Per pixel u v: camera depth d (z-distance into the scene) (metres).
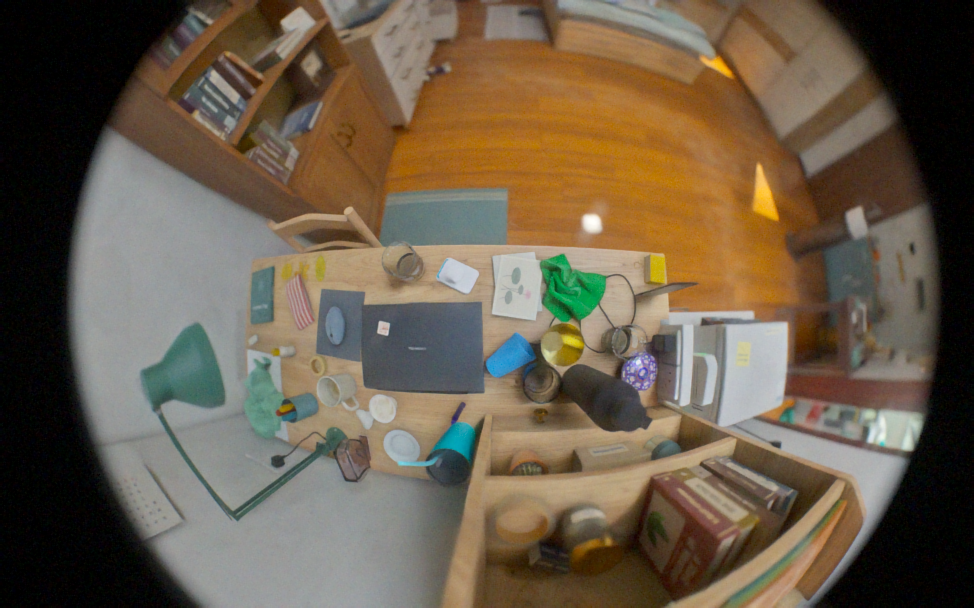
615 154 1.488
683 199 1.453
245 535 0.154
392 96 1.135
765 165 1.541
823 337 1.228
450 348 0.580
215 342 0.549
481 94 1.556
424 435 0.573
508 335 0.604
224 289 0.606
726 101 1.650
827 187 1.215
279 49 0.351
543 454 0.473
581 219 1.425
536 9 1.738
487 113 1.527
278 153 0.586
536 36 1.681
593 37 1.414
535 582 0.229
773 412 1.251
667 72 1.590
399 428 0.575
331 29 0.519
